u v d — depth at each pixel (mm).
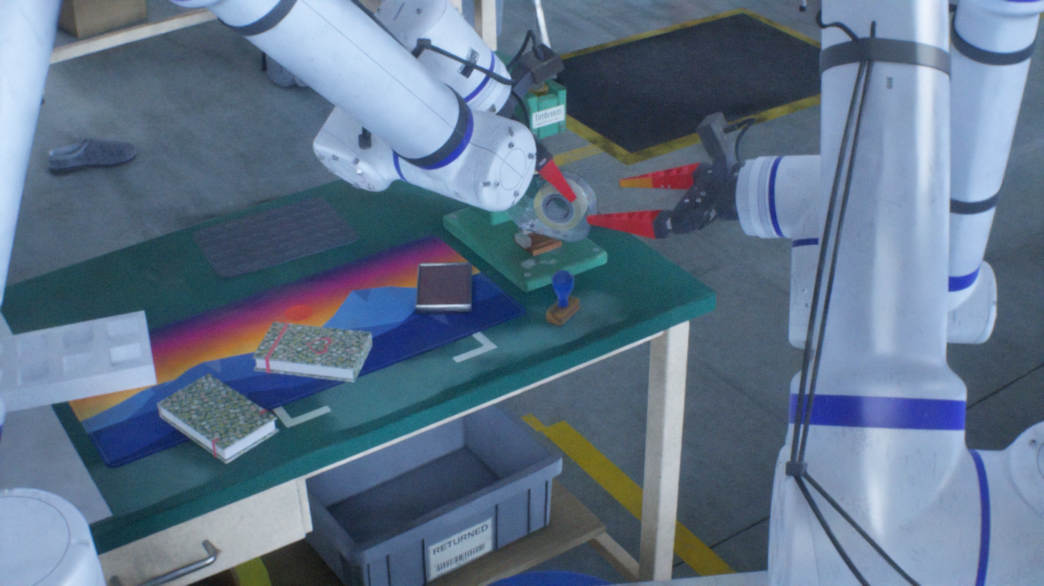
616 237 1992
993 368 2971
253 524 1617
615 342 1793
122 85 4443
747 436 2800
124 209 3701
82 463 1572
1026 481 1077
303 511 1671
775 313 3186
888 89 1124
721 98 4204
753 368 3002
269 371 1720
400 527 2079
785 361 3021
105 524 1483
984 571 1065
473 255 1959
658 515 2073
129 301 1877
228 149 3995
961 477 1095
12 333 1814
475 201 1448
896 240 1113
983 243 1479
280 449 1594
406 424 1652
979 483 1089
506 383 1715
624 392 2941
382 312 1835
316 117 4163
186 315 1843
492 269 1925
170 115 4218
